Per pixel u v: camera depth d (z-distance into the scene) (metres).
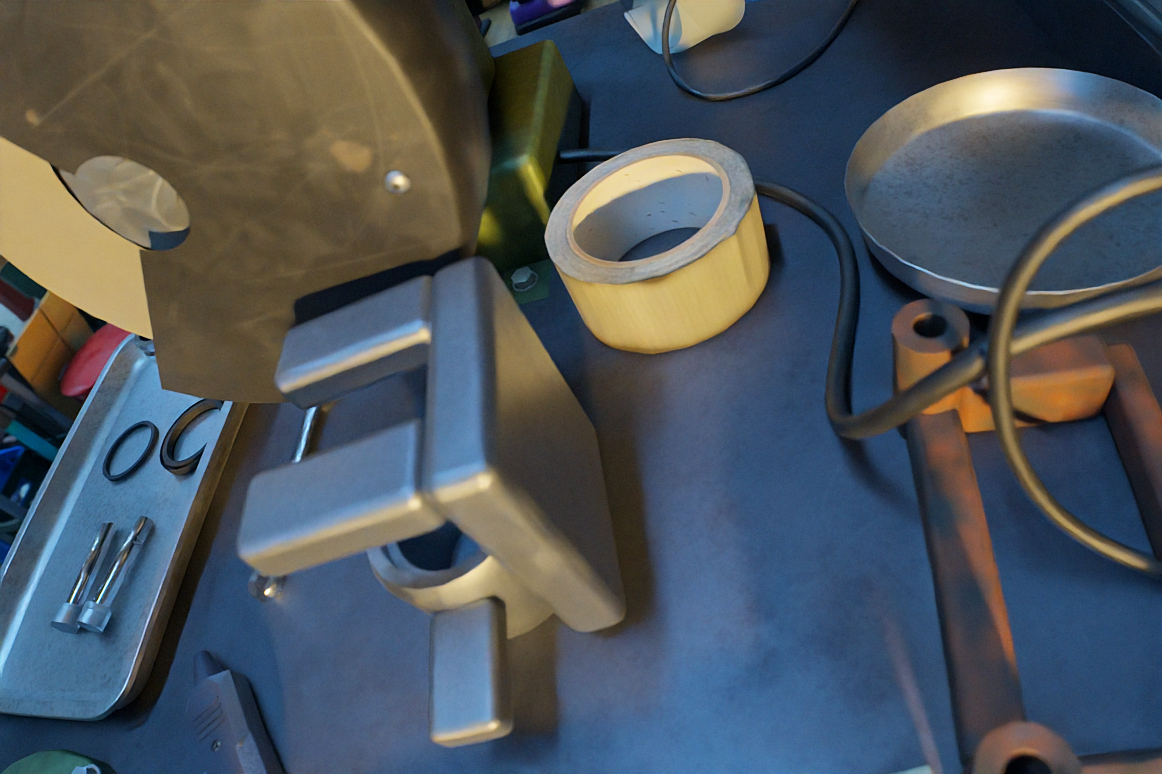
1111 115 0.288
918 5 0.433
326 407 0.396
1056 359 0.221
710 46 0.492
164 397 0.466
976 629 0.187
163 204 0.227
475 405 0.176
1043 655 0.196
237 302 0.251
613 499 0.287
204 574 0.348
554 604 0.218
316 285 0.243
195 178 0.207
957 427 0.227
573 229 0.335
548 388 0.236
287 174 0.205
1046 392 0.223
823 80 0.417
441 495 0.165
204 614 0.331
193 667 0.295
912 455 0.236
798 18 0.474
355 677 0.279
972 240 0.286
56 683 0.335
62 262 0.262
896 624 0.218
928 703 0.200
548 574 0.201
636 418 0.309
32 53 0.172
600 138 0.467
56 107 0.186
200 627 0.327
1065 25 0.343
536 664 0.255
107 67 0.177
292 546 0.174
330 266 0.235
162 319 0.260
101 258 0.261
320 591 0.314
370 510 0.168
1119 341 0.246
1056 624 0.199
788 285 0.325
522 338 0.224
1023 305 0.241
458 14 0.392
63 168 0.204
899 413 0.194
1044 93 0.307
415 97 0.185
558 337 0.361
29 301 3.254
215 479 0.383
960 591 0.195
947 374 0.177
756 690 0.222
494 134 0.393
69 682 0.332
